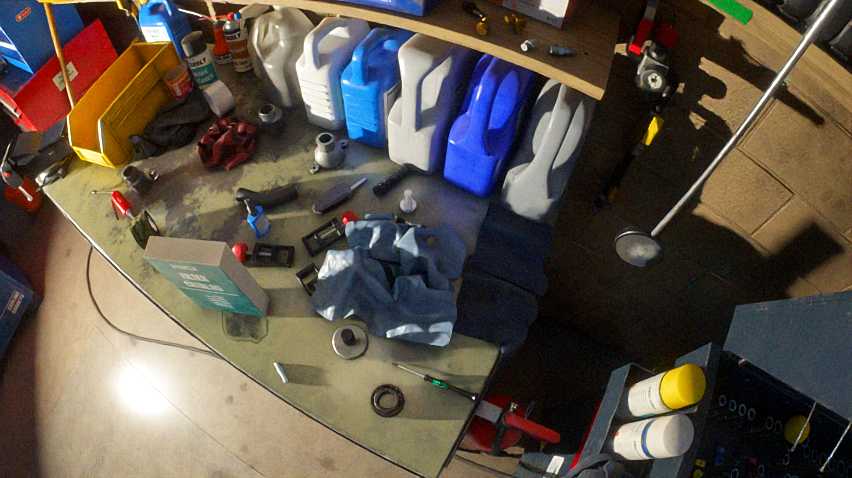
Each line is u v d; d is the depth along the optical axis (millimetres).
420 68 622
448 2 500
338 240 788
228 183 848
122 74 898
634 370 639
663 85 532
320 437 1479
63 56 939
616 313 1388
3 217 1924
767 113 499
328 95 809
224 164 868
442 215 817
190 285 606
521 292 711
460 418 646
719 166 672
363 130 848
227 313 715
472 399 650
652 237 333
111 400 1460
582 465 545
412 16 477
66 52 964
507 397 816
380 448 621
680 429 429
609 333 1538
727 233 794
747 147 587
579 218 1089
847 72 191
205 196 832
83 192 846
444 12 485
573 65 441
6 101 906
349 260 672
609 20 516
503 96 657
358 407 651
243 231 793
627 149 803
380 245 736
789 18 208
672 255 984
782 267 734
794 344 336
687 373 465
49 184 860
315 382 667
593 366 1620
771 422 511
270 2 532
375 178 854
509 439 764
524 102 680
